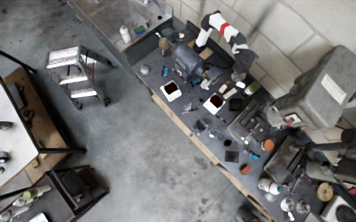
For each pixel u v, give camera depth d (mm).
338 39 536
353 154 543
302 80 646
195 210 1782
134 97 2106
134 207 1762
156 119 2045
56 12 2466
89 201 1240
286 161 1063
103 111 2041
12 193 1276
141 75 1217
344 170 545
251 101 1172
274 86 1046
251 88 1045
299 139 1140
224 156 1090
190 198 1818
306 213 994
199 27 1238
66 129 1956
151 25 1344
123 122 2017
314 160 1100
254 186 1042
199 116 1155
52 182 1032
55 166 1609
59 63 1380
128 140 1963
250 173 1065
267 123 926
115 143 1946
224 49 1202
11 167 1024
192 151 1962
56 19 2422
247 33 917
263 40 858
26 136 1091
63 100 2054
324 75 471
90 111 2033
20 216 991
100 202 1752
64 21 2412
